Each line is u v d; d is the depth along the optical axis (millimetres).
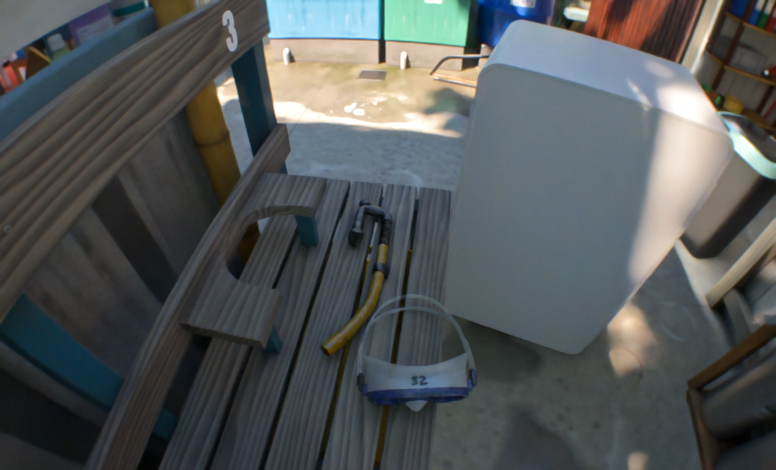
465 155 812
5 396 394
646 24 1668
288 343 718
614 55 727
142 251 730
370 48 2667
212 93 755
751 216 1194
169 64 459
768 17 1707
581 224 795
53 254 496
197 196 923
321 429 604
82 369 383
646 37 1693
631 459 899
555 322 1063
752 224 1597
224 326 565
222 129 822
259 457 564
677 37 1464
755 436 873
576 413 1017
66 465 499
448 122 2152
